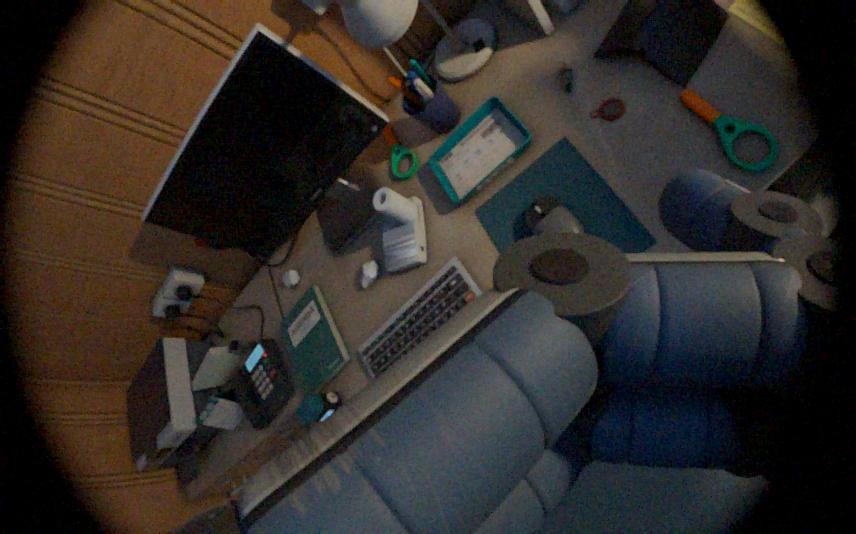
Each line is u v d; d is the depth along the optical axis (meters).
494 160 0.642
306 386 0.803
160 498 1.062
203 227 0.734
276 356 0.902
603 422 0.054
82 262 0.792
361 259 0.805
